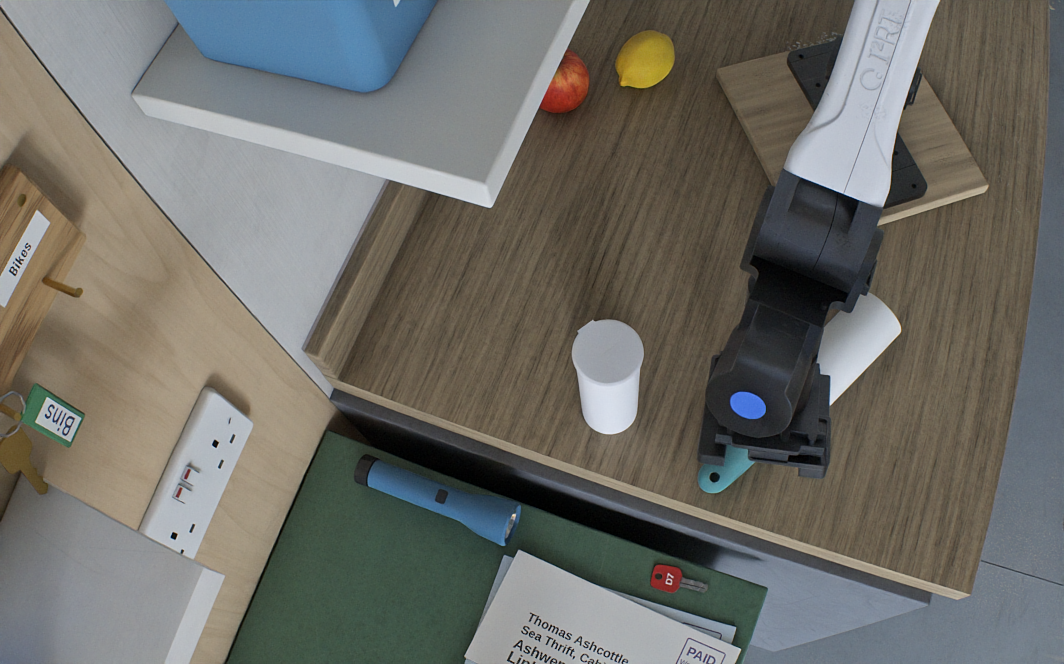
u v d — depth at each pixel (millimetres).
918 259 824
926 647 1513
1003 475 1616
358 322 836
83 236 448
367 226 822
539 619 789
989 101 886
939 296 808
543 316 838
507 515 790
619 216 869
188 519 656
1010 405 762
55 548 442
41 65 390
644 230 861
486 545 824
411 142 430
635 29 955
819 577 789
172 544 641
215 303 626
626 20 961
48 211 415
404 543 831
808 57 893
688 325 821
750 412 559
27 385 454
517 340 831
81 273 475
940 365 784
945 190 833
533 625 788
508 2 459
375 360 837
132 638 421
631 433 789
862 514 742
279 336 735
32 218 404
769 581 895
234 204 609
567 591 797
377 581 820
